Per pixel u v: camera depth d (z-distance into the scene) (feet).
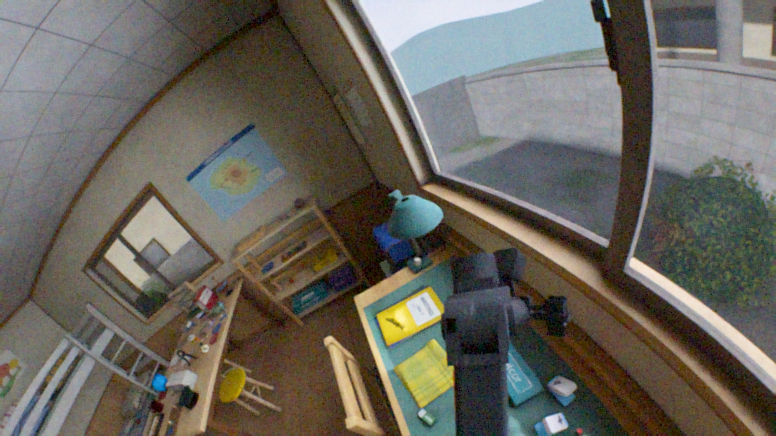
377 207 7.197
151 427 3.639
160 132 4.465
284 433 5.077
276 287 7.778
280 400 5.941
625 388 1.121
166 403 4.186
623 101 0.555
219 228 6.324
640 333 0.893
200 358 4.869
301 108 5.192
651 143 0.539
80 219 4.681
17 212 2.219
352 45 2.282
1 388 2.545
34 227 3.163
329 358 6.304
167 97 4.064
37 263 4.348
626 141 0.653
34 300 5.068
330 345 2.963
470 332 0.669
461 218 2.888
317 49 3.473
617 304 1.042
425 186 3.503
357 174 6.505
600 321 1.278
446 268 3.281
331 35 2.548
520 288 2.306
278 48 4.213
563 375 1.592
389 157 4.184
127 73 2.485
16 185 1.812
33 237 3.352
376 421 2.535
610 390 1.263
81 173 3.789
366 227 7.484
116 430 6.240
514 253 0.988
